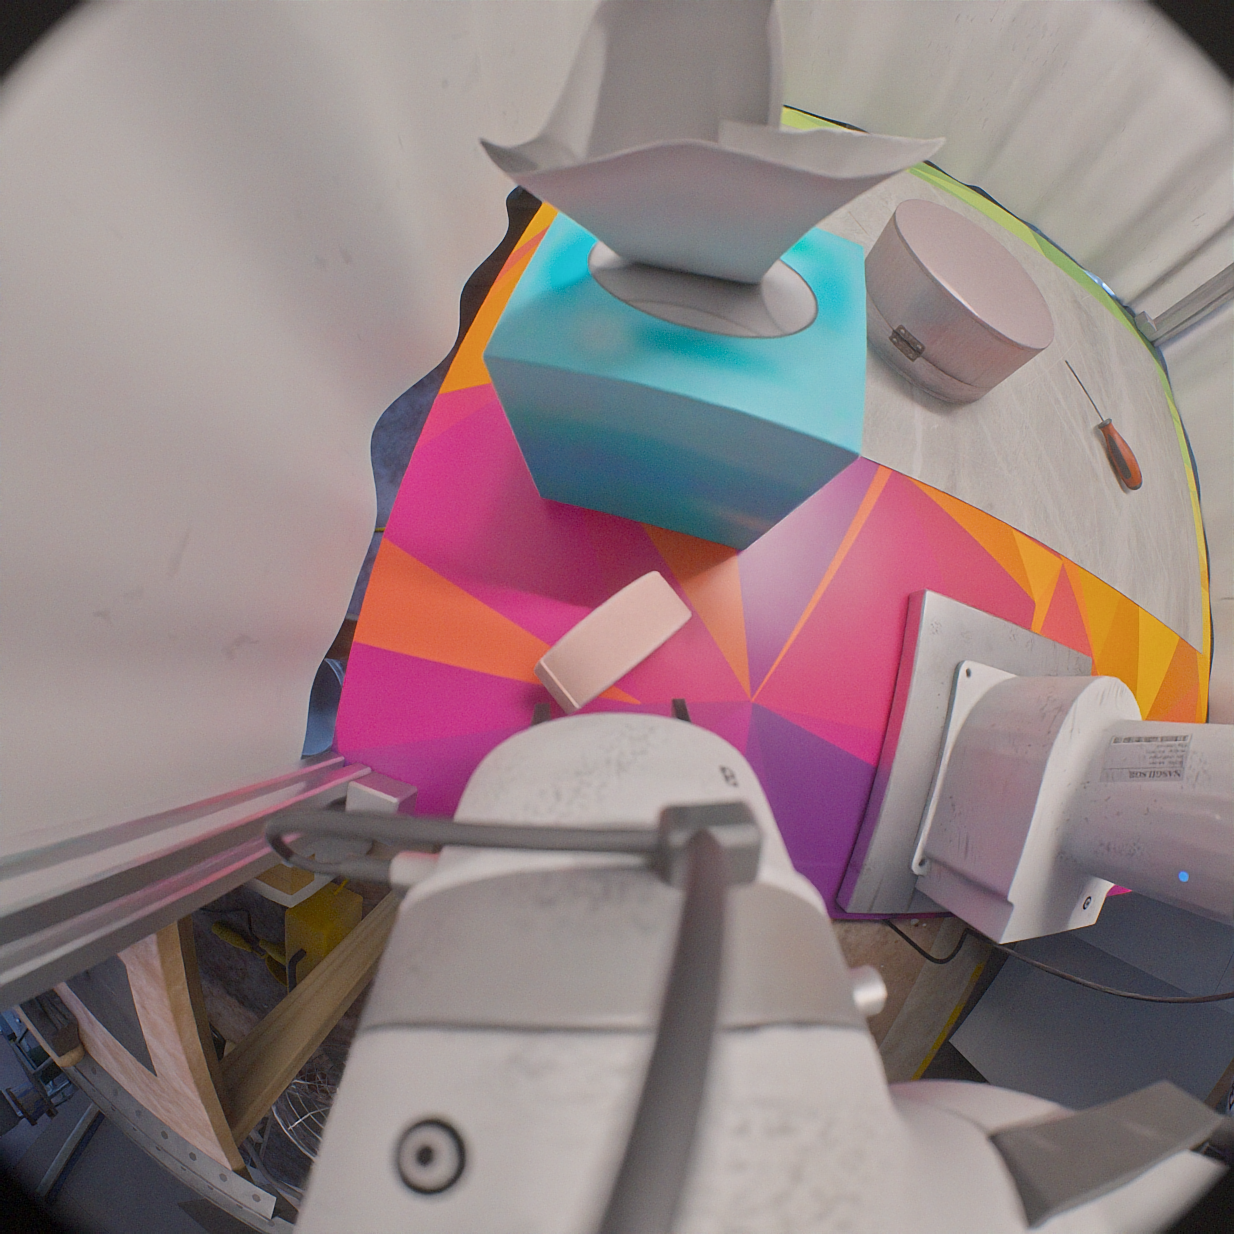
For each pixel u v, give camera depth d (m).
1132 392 0.266
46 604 0.060
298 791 0.156
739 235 0.081
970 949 0.867
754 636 0.229
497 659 0.226
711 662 0.227
